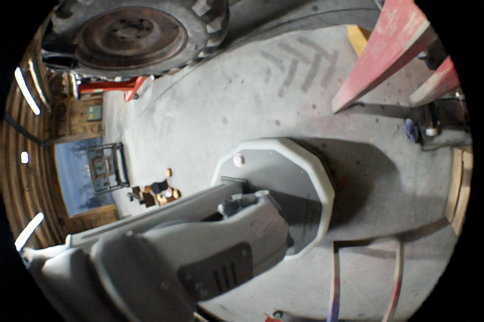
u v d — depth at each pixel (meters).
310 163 0.432
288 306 0.829
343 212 0.577
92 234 0.211
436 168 0.223
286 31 0.574
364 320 0.350
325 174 0.474
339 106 0.402
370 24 0.296
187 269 0.055
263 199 0.121
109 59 0.640
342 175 0.569
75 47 0.225
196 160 1.123
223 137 0.933
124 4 0.211
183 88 1.099
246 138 0.838
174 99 1.191
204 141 1.038
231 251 0.069
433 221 0.204
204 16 0.421
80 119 4.880
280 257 0.091
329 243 0.627
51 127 3.257
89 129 5.380
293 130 0.678
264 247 0.080
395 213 0.398
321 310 0.641
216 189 0.525
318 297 0.664
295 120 0.664
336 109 0.458
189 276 0.053
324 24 0.449
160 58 0.813
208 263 0.061
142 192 1.728
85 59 0.443
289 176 0.473
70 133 4.419
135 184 2.341
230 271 0.066
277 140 0.494
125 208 3.864
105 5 0.159
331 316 0.216
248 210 0.090
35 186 1.605
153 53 0.793
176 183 1.365
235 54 0.778
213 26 0.490
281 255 0.092
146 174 1.851
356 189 0.532
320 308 0.648
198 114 1.035
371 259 0.463
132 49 0.660
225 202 0.133
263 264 0.081
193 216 0.398
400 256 0.266
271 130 0.745
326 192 0.414
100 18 0.251
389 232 0.412
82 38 0.293
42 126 2.302
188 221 0.079
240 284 0.072
